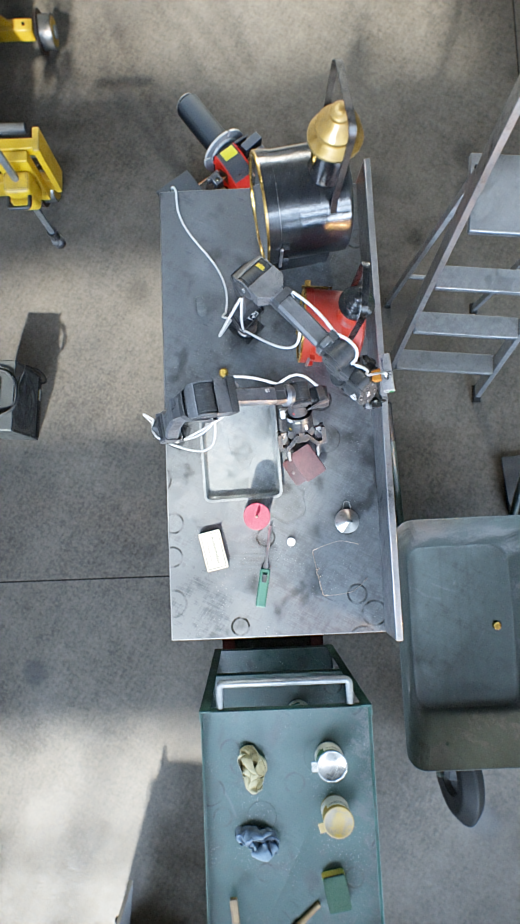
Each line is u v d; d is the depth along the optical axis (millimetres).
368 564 1603
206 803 1556
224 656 2290
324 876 1515
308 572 1603
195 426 1645
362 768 1561
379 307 1550
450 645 2062
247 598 1597
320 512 1618
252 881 1536
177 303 1681
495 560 2090
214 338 1670
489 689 2046
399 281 2318
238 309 1477
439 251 1790
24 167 1951
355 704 1564
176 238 1701
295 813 1551
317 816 1550
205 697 1673
